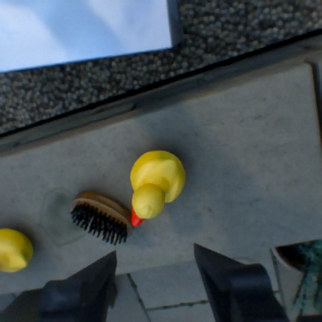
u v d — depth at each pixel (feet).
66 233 1.556
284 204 1.339
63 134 1.448
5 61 1.107
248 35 2.418
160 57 2.567
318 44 1.968
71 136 1.340
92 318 0.554
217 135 1.244
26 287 1.761
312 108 1.155
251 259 3.729
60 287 0.461
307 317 0.401
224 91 1.173
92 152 1.345
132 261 1.582
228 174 1.311
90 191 1.397
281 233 1.403
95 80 2.715
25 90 2.832
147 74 2.639
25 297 3.267
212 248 1.485
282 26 2.364
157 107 1.285
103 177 1.391
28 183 1.455
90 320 0.551
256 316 0.407
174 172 1.165
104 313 0.573
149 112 1.253
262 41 2.424
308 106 1.154
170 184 1.186
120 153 1.330
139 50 1.036
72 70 2.702
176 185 1.198
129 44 1.031
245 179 1.311
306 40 2.347
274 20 2.353
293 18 2.332
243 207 1.370
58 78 2.747
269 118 1.190
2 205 1.530
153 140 1.287
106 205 1.349
